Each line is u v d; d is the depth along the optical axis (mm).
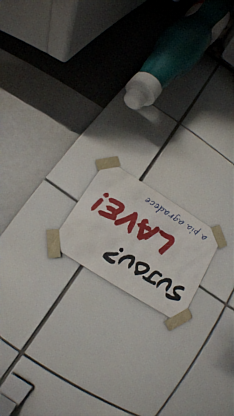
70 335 285
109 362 284
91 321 292
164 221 332
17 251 296
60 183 322
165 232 329
